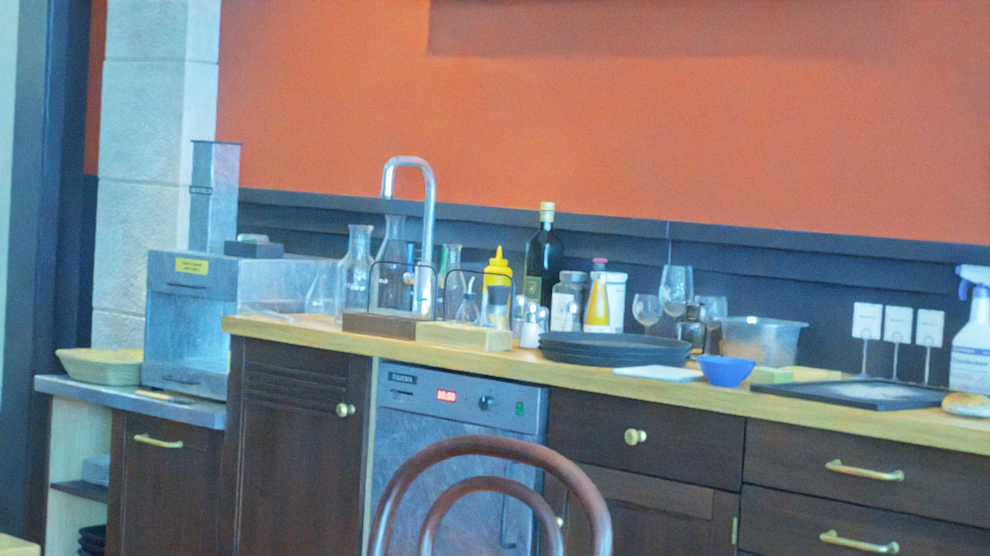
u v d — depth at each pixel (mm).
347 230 5268
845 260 4184
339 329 4527
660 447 3830
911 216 4086
